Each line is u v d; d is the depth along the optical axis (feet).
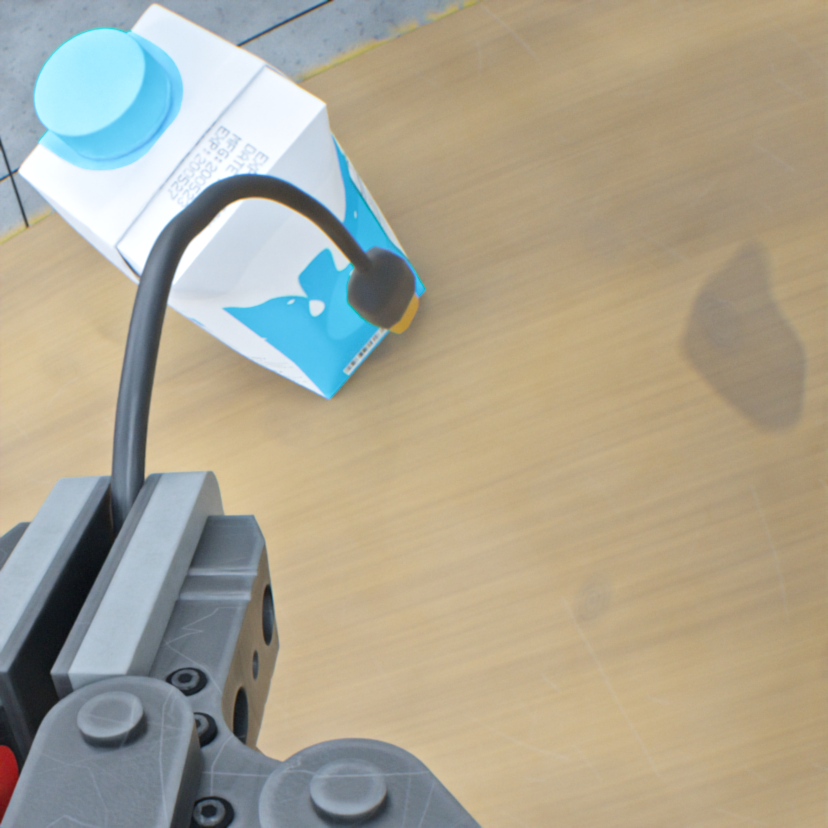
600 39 0.873
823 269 0.783
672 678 0.897
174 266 0.340
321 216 0.493
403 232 1.011
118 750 0.231
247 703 0.296
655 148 0.860
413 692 1.037
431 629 1.024
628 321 0.897
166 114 0.673
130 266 0.751
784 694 0.837
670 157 0.853
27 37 4.206
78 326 1.224
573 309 0.925
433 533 1.018
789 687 0.834
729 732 0.868
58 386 1.243
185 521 0.313
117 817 0.214
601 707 0.936
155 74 0.642
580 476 0.936
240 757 0.243
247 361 1.114
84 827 0.214
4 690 0.277
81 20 4.054
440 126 0.978
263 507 1.114
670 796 0.900
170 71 0.670
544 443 0.952
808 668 0.823
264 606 0.335
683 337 0.869
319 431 1.076
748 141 0.806
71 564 0.314
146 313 0.333
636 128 0.867
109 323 1.202
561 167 0.915
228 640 0.281
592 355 0.919
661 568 0.898
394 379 1.030
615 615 0.925
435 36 0.968
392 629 1.046
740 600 0.857
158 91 0.649
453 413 0.999
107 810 0.217
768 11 0.768
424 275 1.004
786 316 0.810
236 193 0.384
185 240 0.346
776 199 0.799
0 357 1.286
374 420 1.044
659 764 0.906
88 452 1.225
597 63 0.879
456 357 0.993
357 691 1.069
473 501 0.995
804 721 0.827
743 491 0.850
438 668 1.022
